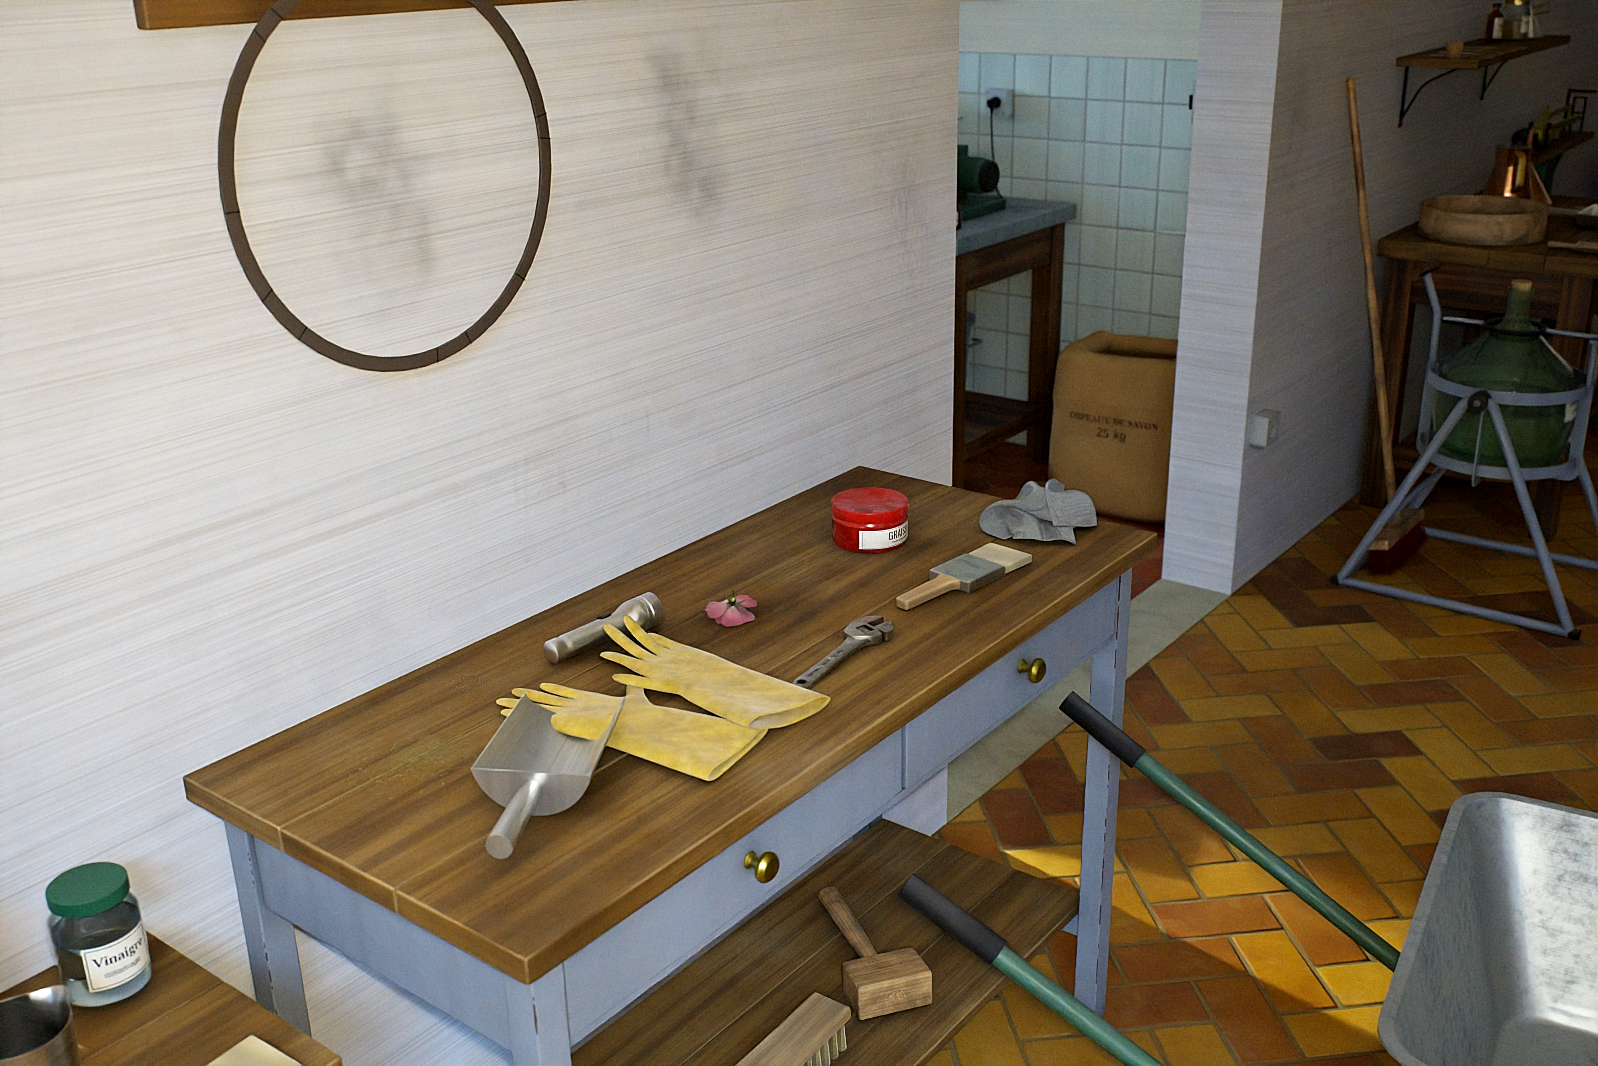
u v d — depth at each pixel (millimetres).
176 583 1646
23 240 1445
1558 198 5036
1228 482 4075
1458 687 3649
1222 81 3765
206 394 1627
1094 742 2383
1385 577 4259
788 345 2401
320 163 1678
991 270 4707
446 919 1427
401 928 1548
